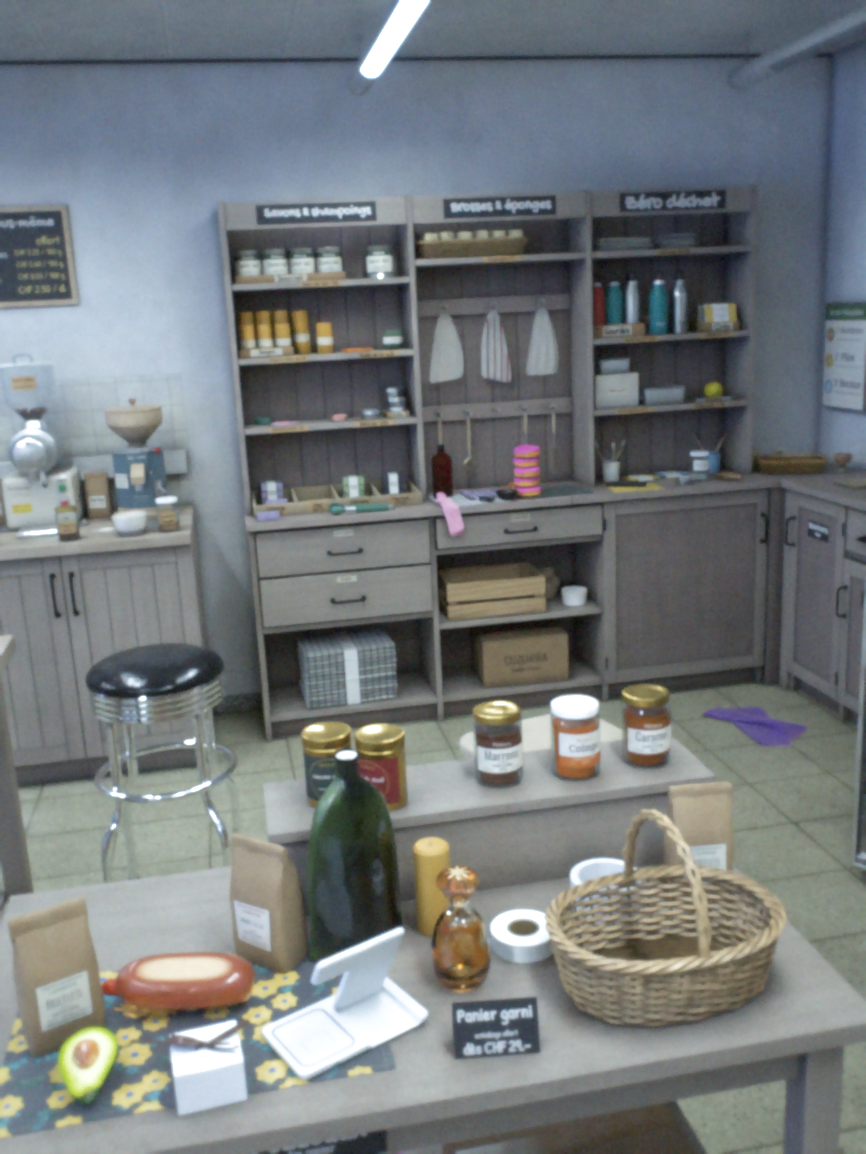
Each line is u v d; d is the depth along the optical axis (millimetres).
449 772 1696
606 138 4330
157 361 4199
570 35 3887
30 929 1274
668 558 4360
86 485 4109
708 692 4515
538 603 4329
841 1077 1330
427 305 4296
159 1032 1326
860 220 4347
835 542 4036
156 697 2715
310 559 4074
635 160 4372
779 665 4542
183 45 3752
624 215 4162
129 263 4099
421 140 4197
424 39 3838
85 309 4107
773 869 3098
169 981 1326
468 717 4373
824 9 3708
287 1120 1170
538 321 4413
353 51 3960
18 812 2638
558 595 4587
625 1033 1282
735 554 4413
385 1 3348
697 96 4360
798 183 4523
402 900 1593
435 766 1721
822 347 4704
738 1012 1309
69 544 3672
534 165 4301
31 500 3922
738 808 3478
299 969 1439
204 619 4326
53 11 3276
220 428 4303
